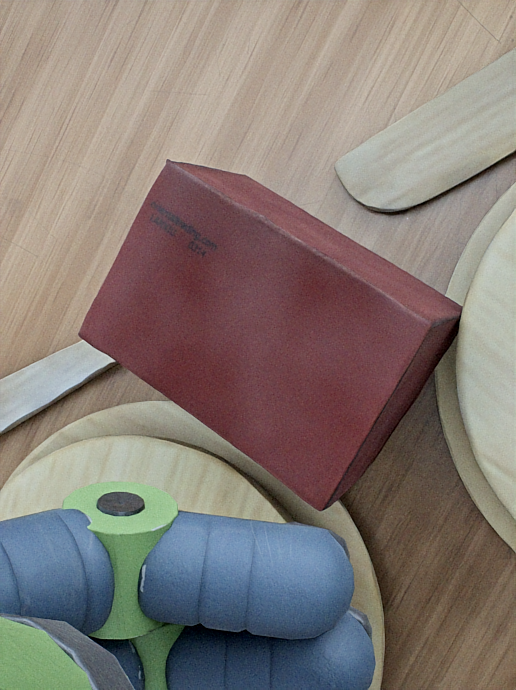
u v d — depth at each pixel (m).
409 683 0.259
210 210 0.213
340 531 0.253
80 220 0.292
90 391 0.290
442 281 0.258
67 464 0.253
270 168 0.274
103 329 0.226
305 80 0.271
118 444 0.249
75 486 0.252
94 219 0.291
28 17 0.299
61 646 0.056
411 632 0.259
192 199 0.214
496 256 0.220
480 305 0.221
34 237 0.297
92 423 0.276
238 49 0.277
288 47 0.273
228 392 0.215
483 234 0.243
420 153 0.254
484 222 0.243
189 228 0.215
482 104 0.249
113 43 0.290
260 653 0.116
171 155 0.283
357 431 0.203
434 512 0.258
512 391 0.219
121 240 0.288
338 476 0.206
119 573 0.107
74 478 0.252
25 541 0.102
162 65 0.285
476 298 0.222
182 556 0.107
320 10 0.270
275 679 0.116
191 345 0.218
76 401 0.291
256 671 0.116
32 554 0.101
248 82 0.276
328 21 0.269
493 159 0.249
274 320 0.209
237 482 0.239
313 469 0.208
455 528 0.256
